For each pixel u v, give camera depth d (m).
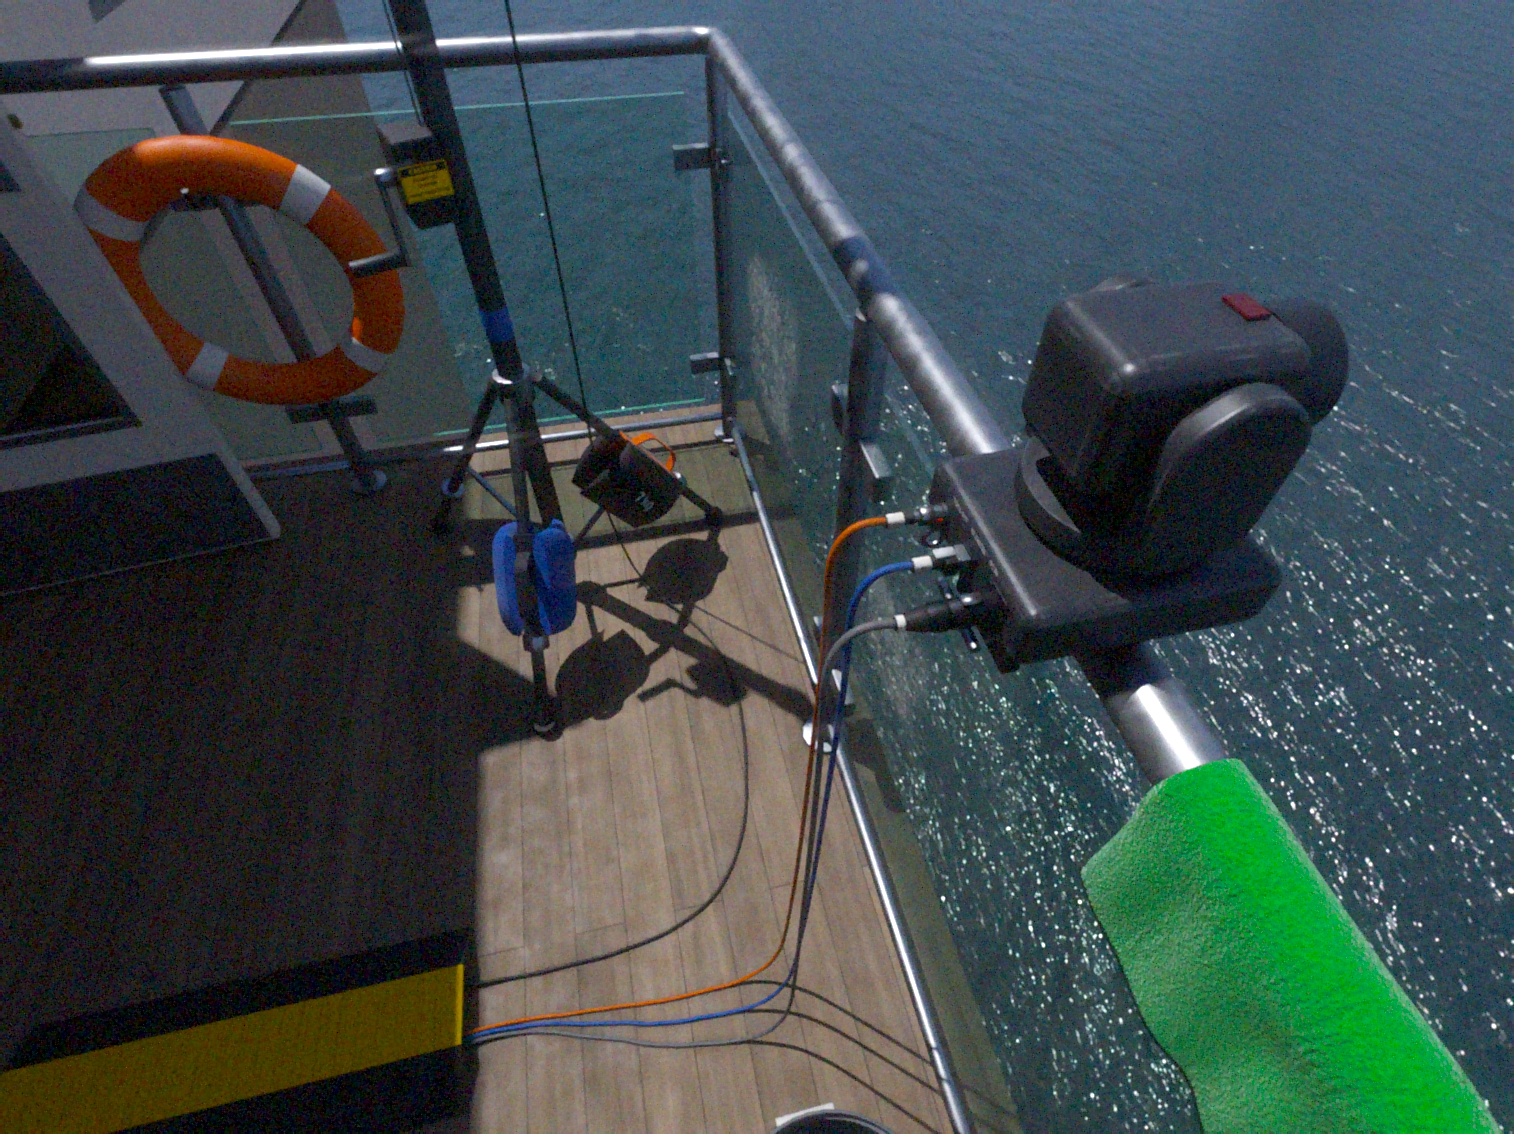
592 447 1.703
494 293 1.357
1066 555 0.503
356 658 1.795
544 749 1.643
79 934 1.388
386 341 1.773
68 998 1.319
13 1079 1.204
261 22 4.960
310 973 1.334
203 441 1.795
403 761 1.621
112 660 1.786
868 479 1.023
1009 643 0.496
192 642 1.822
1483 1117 0.352
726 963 1.365
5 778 1.588
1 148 1.323
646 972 1.354
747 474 2.110
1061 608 0.474
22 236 1.417
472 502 2.151
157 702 1.712
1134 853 0.518
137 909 1.418
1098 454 0.427
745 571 1.987
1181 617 0.499
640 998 1.327
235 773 1.600
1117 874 0.541
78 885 1.446
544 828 1.527
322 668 1.776
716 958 1.370
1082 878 0.605
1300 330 0.430
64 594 1.917
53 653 1.798
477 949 1.377
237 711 1.698
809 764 0.804
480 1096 1.231
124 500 1.831
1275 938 0.415
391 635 1.841
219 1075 1.208
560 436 2.216
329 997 1.284
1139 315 0.424
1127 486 0.446
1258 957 0.422
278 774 1.599
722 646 1.827
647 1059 1.267
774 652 1.817
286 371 1.789
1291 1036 0.405
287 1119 1.184
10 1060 1.228
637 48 1.563
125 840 1.504
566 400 1.592
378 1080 1.209
